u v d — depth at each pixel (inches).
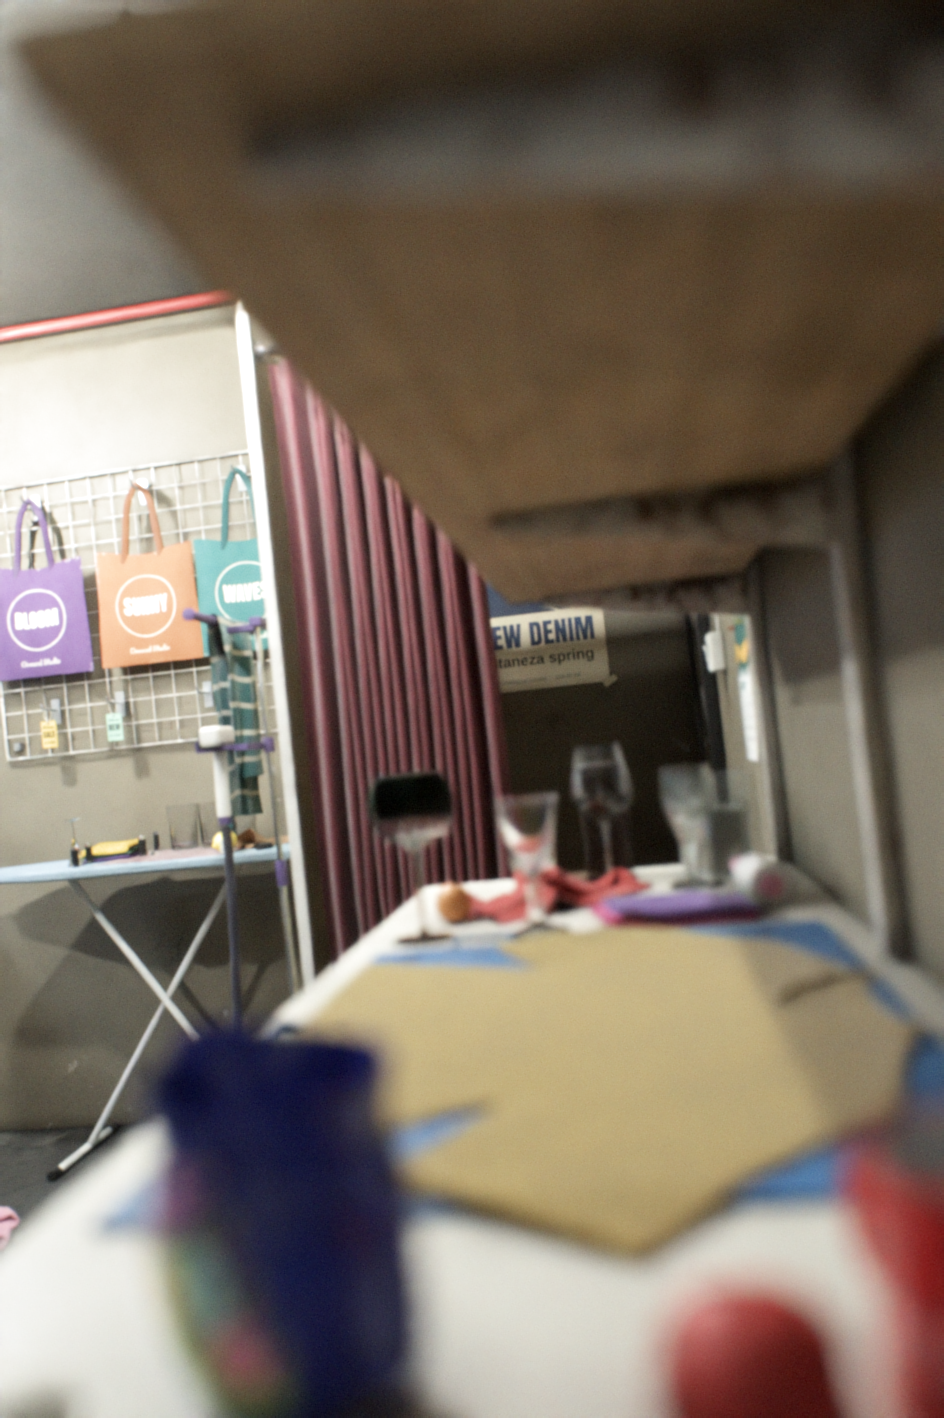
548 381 24.30
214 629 103.08
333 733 89.58
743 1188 20.14
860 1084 24.46
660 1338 12.37
